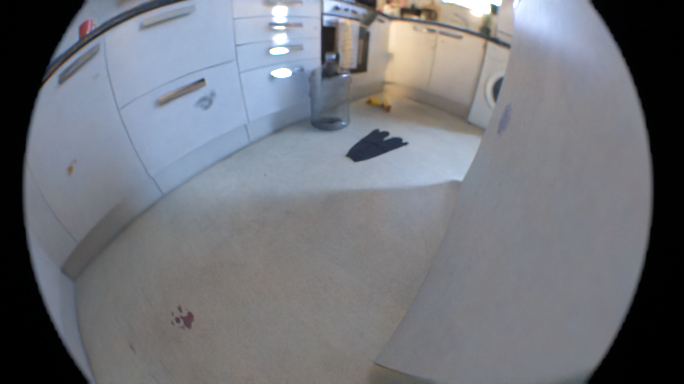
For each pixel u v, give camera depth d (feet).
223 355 1.017
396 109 5.131
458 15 3.830
